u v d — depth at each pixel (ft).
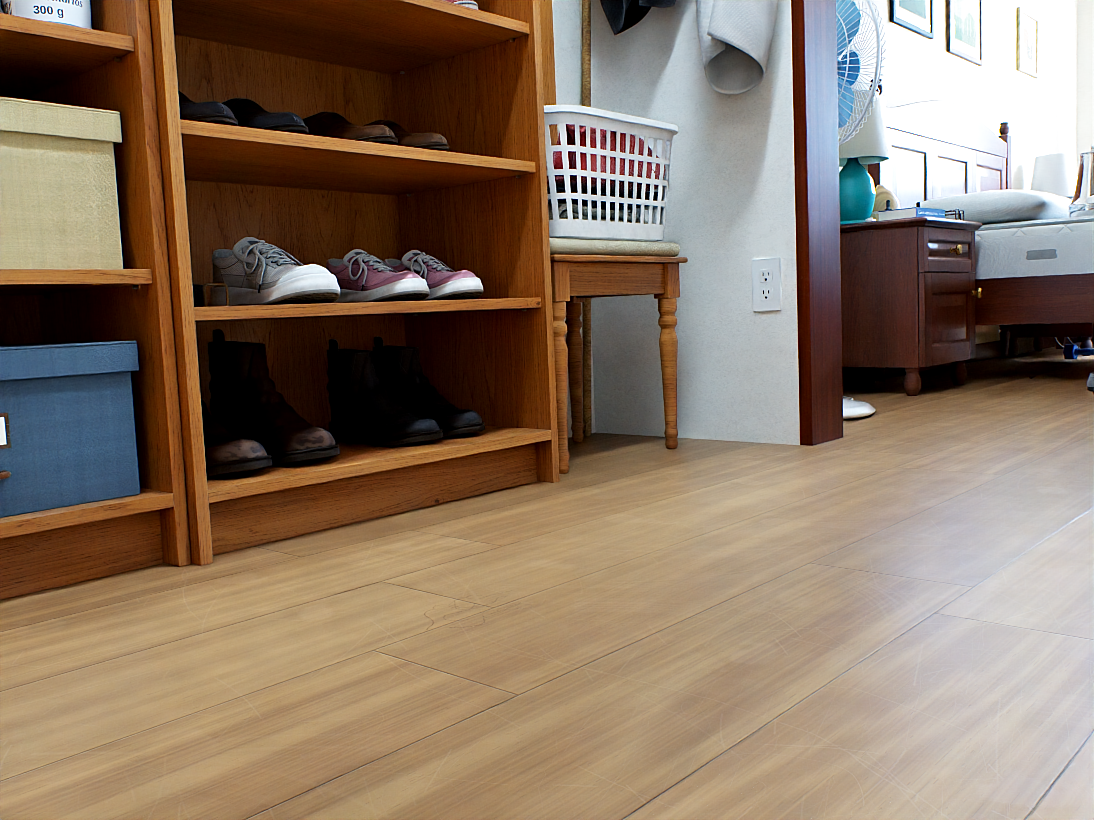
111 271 4.090
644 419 8.040
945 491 5.240
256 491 4.506
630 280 6.792
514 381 6.147
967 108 14.581
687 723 2.473
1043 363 14.062
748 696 2.626
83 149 4.083
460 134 6.255
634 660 2.930
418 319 6.684
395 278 5.436
